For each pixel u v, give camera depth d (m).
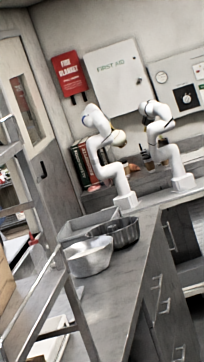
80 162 5.436
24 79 4.935
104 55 5.350
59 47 5.544
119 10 5.396
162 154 4.907
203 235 5.275
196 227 5.263
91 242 3.636
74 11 5.457
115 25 5.429
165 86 5.389
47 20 5.510
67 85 5.563
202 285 4.984
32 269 3.903
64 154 5.247
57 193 4.840
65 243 4.009
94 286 3.316
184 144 5.540
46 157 4.838
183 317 4.134
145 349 3.282
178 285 4.282
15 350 1.799
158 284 3.662
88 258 3.403
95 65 5.380
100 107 5.449
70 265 3.439
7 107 2.228
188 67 5.324
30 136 9.817
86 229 4.319
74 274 3.492
